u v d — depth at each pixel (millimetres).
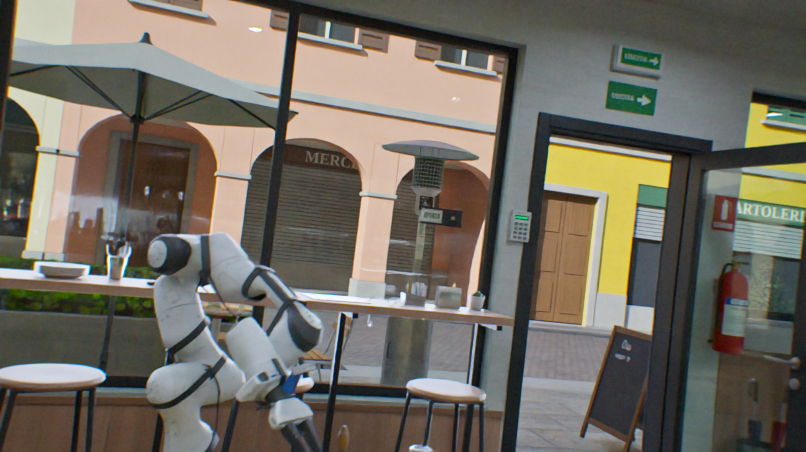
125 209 5352
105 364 5328
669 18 4303
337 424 3762
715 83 4398
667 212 4548
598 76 4179
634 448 5904
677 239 4414
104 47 5065
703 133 4381
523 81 4047
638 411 5501
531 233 4060
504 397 4036
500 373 4028
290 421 1661
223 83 5088
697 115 4368
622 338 5970
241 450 3628
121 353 6167
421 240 6248
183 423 1891
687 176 4407
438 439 3921
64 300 6127
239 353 1716
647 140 4262
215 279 1893
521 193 4053
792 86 4548
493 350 4015
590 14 4159
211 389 1928
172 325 1960
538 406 6953
